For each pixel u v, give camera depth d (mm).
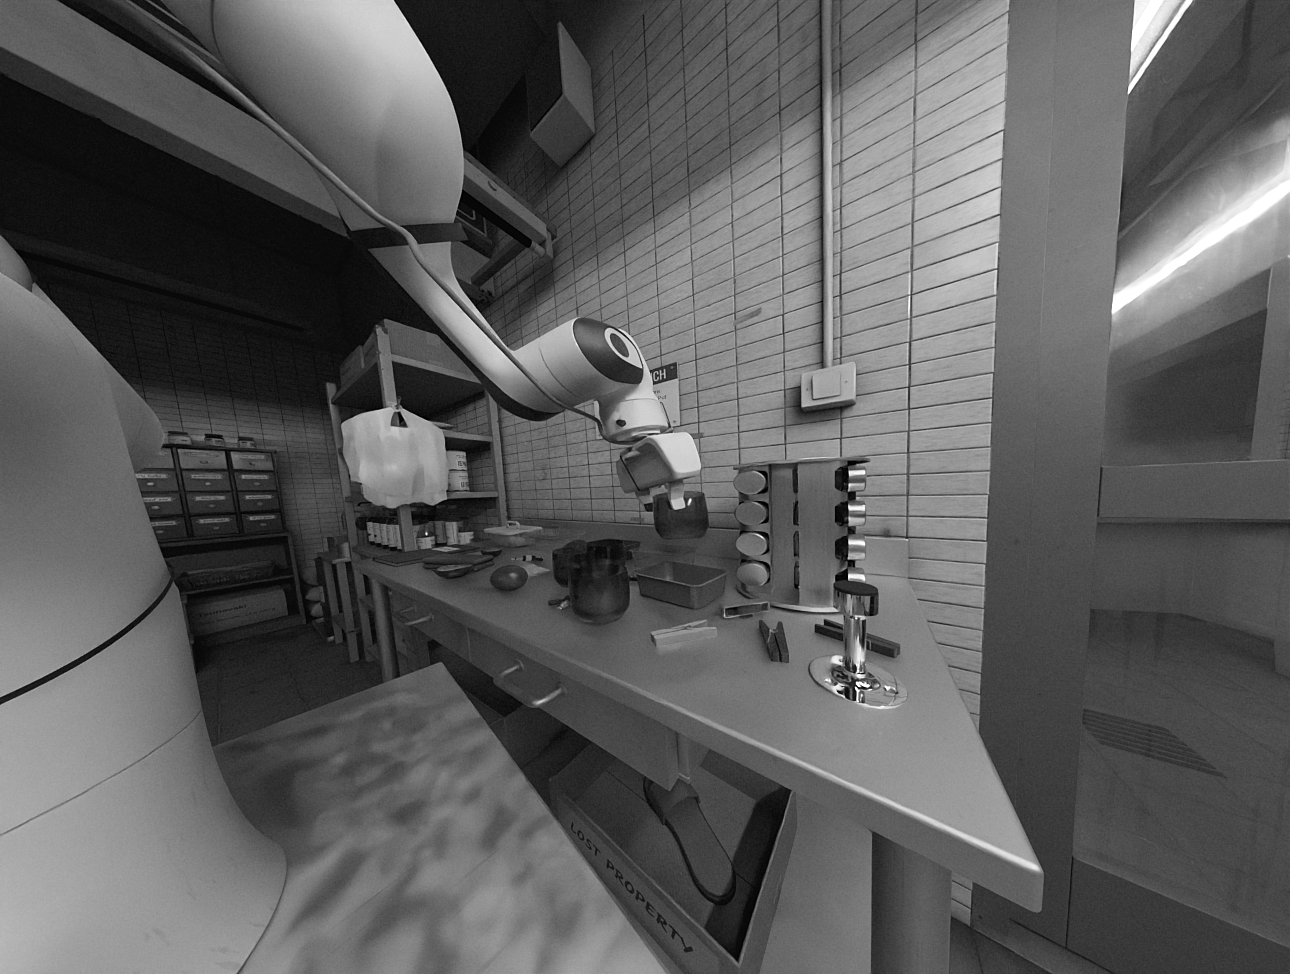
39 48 532
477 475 1423
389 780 222
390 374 967
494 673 460
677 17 681
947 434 501
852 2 513
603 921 146
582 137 846
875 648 300
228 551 1943
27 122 1362
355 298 2178
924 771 176
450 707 296
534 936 141
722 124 650
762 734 206
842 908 462
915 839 154
